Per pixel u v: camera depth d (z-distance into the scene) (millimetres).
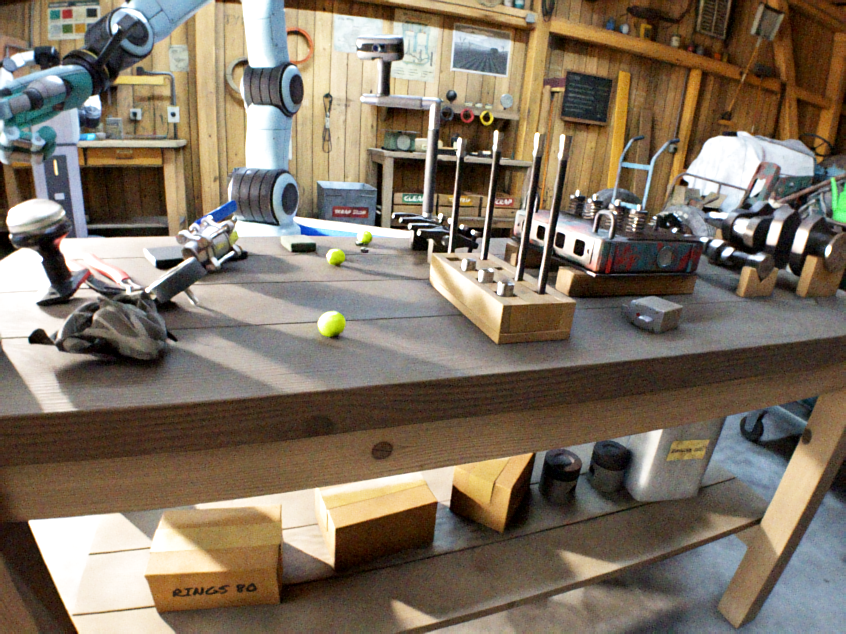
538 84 4564
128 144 3228
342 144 4318
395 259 801
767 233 897
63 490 379
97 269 603
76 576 1011
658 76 5115
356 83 4156
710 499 1041
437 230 742
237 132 3986
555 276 784
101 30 580
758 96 5433
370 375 413
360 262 764
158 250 692
